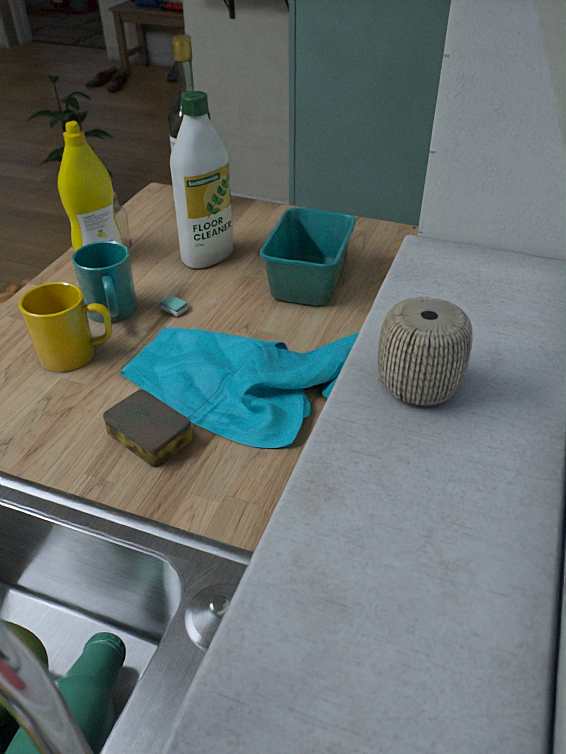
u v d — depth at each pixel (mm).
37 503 725
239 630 404
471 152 698
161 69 4976
